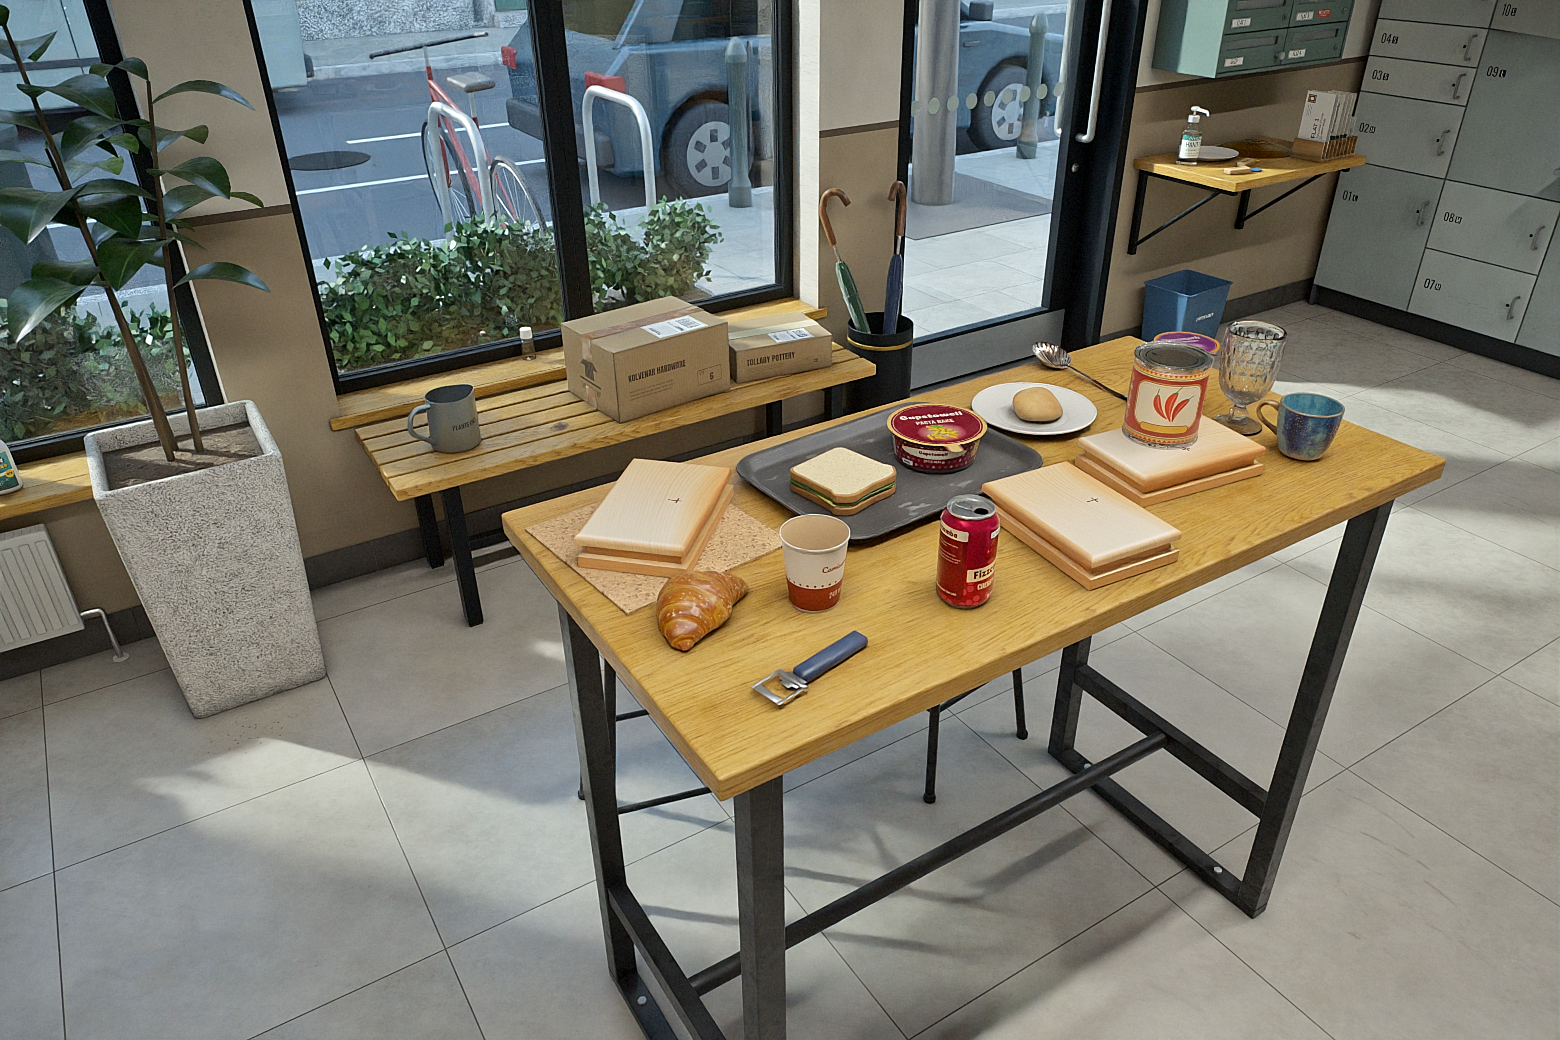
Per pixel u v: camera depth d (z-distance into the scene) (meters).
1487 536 3.200
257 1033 1.855
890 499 1.478
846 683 1.146
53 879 2.148
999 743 2.457
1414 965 1.947
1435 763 2.387
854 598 1.282
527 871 2.153
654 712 1.136
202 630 2.454
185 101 2.382
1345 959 1.959
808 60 3.205
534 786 2.356
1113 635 2.802
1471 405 3.986
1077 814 2.269
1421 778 2.348
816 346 3.142
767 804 1.127
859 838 2.218
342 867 2.167
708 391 3.013
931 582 1.309
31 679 2.693
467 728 2.520
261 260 2.599
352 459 2.926
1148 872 2.135
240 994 1.921
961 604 1.251
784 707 1.114
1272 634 2.799
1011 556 1.357
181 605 2.400
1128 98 3.874
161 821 2.279
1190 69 3.738
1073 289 4.334
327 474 2.907
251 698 2.600
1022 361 4.380
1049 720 2.522
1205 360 1.478
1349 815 2.258
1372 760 2.398
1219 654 2.729
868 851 2.188
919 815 2.271
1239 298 4.726
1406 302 4.542
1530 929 2.010
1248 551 1.375
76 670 2.722
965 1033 1.841
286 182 2.687
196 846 2.218
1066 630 1.232
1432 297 4.448
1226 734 2.475
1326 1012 1.868
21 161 2.174
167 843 2.226
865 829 2.239
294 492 2.881
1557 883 2.101
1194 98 4.055
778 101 3.331
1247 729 2.489
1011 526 1.398
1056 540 1.317
